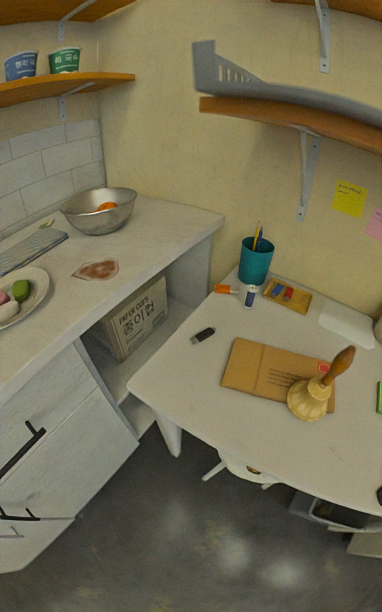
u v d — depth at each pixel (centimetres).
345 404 36.5
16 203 55.0
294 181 47.2
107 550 56.7
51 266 44.6
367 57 17.1
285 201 51.7
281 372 41.1
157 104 51.1
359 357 44.2
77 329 34.4
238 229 64.6
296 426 34.5
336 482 26.2
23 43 22.7
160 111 52.3
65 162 62.4
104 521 67.0
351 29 13.4
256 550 58.4
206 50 13.9
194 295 89.1
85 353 43.1
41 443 36.8
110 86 49.6
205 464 89.6
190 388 40.3
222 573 51.1
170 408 37.5
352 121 14.9
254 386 39.1
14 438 29.9
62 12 19.1
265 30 23.9
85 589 38.5
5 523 28.7
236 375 40.8
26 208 58.8
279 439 33.1
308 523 64.3
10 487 30.1
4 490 28.6
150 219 60.2
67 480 49.2
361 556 42.4
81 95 52.0
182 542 62.9
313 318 52.9
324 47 20.0
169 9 25.8
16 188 52.5
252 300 53.3
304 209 49.7
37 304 33.1
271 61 29.8
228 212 63.0
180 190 67.1
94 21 31.0
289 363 42.5
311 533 60.2
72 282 40.6
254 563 53.6
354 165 36.3
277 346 47.0
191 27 29.5
